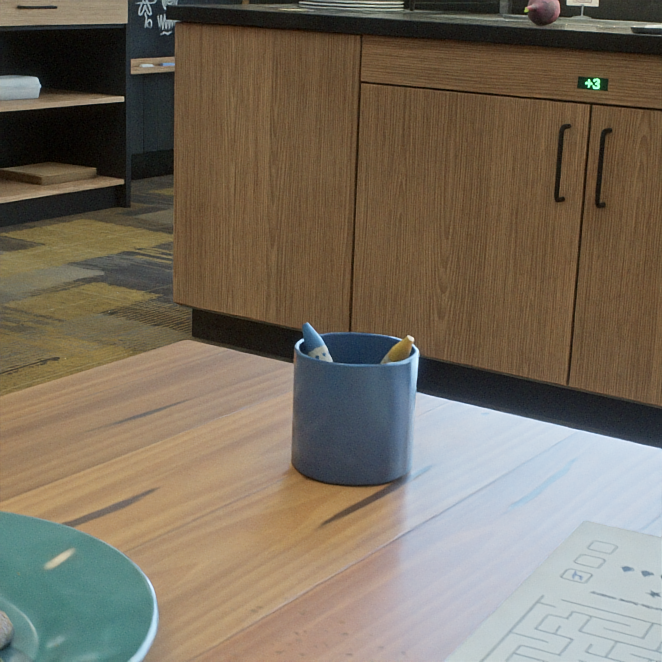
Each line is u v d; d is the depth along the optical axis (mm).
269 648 586
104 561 612
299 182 3463
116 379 948
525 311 3172
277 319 3586
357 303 3433
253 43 3461
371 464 767
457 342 3291
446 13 3700
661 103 2897
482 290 3225
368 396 756
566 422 3254
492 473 799
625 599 641
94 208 5697
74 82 5827
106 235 5216
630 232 2991
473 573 666
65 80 5854
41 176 5530
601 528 722
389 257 3354
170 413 882
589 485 786
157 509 728
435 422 884
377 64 3269
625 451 844
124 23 5583
